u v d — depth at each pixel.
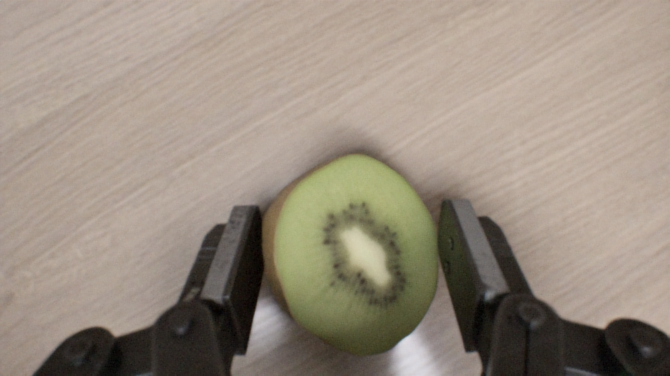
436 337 0.149
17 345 0.149
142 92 0.149
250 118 0.149
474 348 0.099
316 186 0.108
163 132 0.149
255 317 0.149
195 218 0.149
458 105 0.149
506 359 0.074
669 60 0.149
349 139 0.149
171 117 0.149
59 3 0.149
